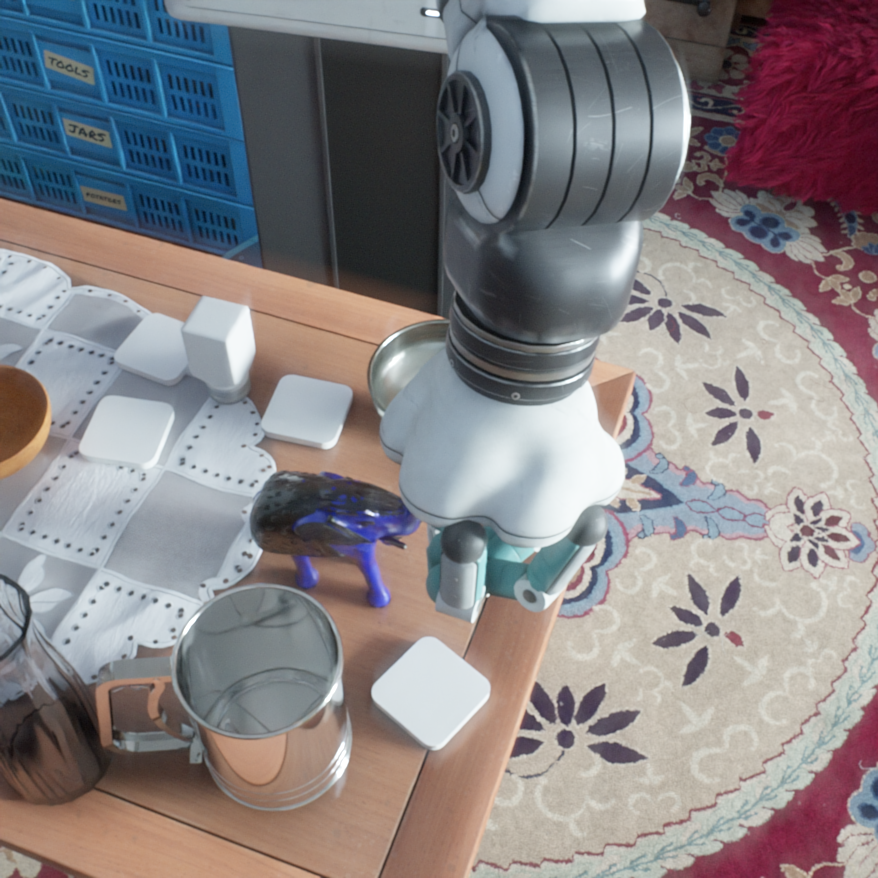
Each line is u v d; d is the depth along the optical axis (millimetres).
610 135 353
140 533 925
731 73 2234
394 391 989
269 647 799
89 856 763
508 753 820
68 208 1903
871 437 1656
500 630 880
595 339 423
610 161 358
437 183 1223
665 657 1424
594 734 1357
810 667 1419
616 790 1314
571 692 1391
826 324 1800
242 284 1114
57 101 1709
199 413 1008
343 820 784
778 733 1362
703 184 2013
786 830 1287
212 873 758
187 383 1033
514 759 1335
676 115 360
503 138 350
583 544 463
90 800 787
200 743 782
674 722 1369
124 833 774
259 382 1035
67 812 782
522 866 1256
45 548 913
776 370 1735
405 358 1004
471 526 445
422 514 445
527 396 422
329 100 1165
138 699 837
